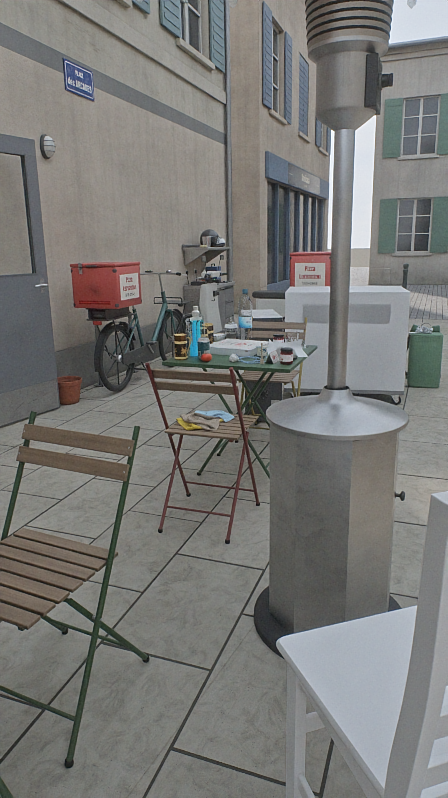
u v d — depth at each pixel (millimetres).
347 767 1460
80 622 2043
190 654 1874
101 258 5581
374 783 930
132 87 5898
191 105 7275
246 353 3108
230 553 2481
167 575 2327
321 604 1804
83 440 1664
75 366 5275
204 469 3413
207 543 2568
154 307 6710
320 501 1718
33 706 1676
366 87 1524
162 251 6802
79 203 5179
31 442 3952
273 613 1988
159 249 6725
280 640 1256
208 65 7556
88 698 1700
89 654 1516
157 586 2253
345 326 1744
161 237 6752
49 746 1539
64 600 1464
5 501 3035
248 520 2773
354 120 1571
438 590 719
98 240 5510
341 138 1607
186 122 7172
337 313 1730
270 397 4237
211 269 7912
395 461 1734
